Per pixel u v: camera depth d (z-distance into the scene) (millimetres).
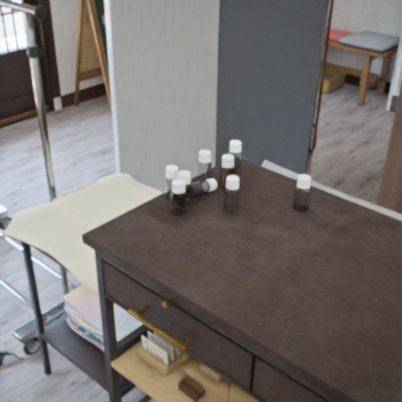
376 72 4568
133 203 1702
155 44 2548
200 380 1410
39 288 2439
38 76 1697
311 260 1201
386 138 3820
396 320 1046
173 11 2514
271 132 2856
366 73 4185
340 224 1322
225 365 1120
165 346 1429
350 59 4676
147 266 1176
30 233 1671
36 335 2091
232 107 2841
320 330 1021
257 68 2711
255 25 2613
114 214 1648
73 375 2029
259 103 2796
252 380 1091
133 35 2481
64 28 3983
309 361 957
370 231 1299
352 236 1280
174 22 2541
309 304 1081
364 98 4295
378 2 4343
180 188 1308
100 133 3831
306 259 1204
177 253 1216
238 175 1523
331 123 4029
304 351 977
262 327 1026
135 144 2742
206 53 2688
